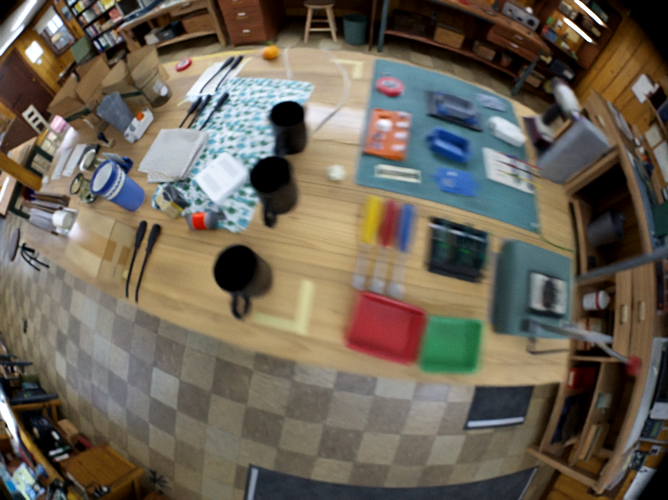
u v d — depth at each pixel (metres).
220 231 0.511
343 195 0.517
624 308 0.602
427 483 1.050
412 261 0.480
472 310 0.451
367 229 0.452
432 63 1.806
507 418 1.109
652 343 0.319
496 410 1.135
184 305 0.478
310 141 0.553
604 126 0.705
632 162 0.540
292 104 0.474
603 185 1.020
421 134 0.547
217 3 1.754
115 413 1.204
